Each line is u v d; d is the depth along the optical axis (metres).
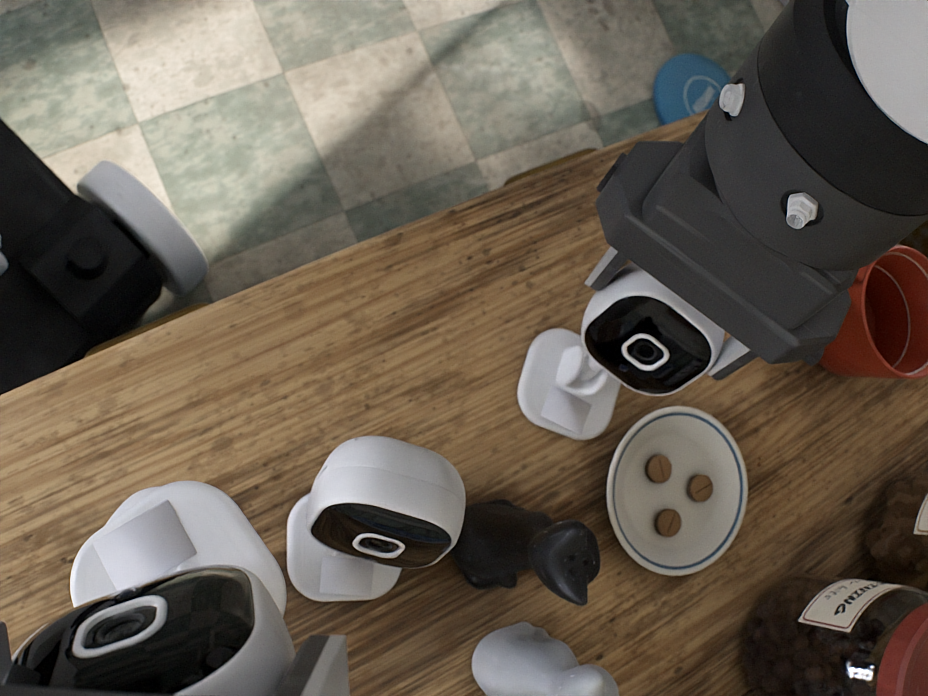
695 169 0.342
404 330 0.500
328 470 0.386
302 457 0.474
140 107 1.238
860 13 0.212
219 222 1.263
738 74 0.311
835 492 0.594
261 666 0.172
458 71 1.414
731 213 0.336
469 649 0.495
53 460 0.430
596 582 0.525
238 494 0.461
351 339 0.490
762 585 0.566
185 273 1.092
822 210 0.293
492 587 0.480
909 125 0.226
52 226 1.006
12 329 0.978
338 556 0.470
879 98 0.226
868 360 0.546
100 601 0.200
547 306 0.532
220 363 0.464
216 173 1.268
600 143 1.490
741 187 0.310
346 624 0.473
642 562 0.520
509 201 0.530
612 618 0.527
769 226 0.310
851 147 0.264
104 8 1.231
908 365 0.572
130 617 0.189
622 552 0.533
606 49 1.515
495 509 0.478
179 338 0.458
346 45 1.354
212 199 1.262
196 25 1.276
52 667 0.173
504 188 0.531
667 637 0.538
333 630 0.470
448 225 0.515
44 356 0.988
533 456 0.519
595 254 0.546
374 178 1.349
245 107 1.291
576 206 0.545
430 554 0.399
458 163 1.398
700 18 1.596
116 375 0.445
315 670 0.161
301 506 0.466
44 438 0.430
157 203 1.042
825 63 0.261
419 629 0.486
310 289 0.484
